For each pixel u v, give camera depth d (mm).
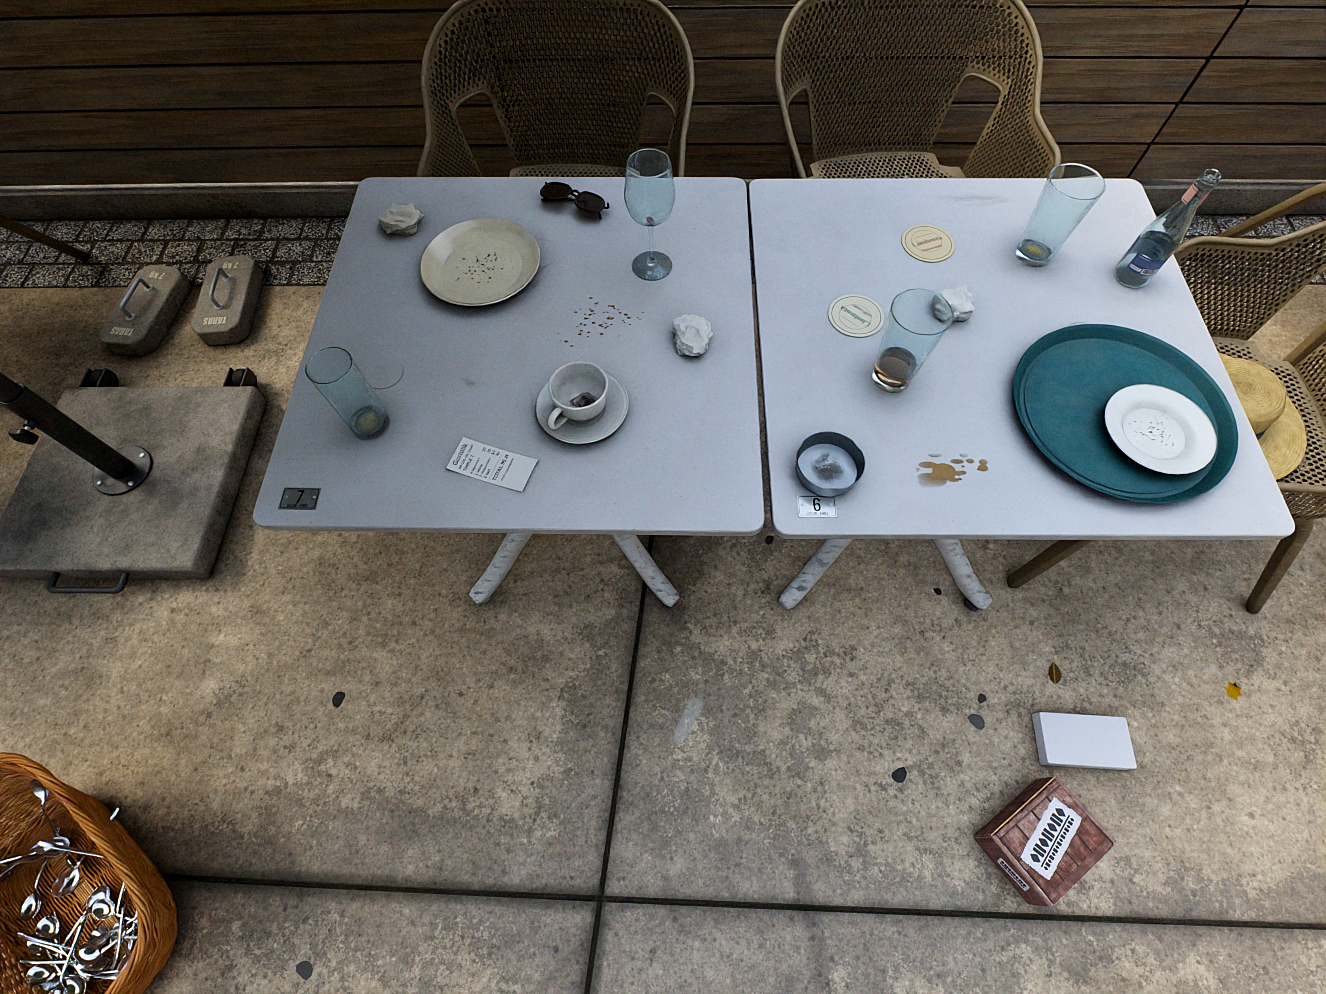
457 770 1520
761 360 1102
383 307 1161
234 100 1963
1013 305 1146
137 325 2036
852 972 1342
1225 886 1399
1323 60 1833
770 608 1681
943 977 1336
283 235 2282
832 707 1572
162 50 1837
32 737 1562
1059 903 1390
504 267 1192
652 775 1511
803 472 1002
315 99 1961
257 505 993
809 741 1539
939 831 1453
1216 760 1509
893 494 988
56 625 1682
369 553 1760
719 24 1775
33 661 1642
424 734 1556
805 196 1271
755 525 969
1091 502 979
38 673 1628
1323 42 1790
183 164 2152
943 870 1420
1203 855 1425
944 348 1107
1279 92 1913
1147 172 2150
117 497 1748
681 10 1746
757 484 998
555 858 1439
